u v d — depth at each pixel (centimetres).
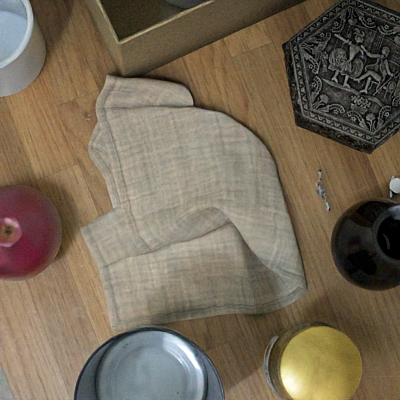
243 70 87.6
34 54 82.2
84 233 86.6
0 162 87.5
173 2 86.5
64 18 87.9
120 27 87.4
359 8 82.2
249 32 87.7
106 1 87.5
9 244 79.4
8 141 87.5
